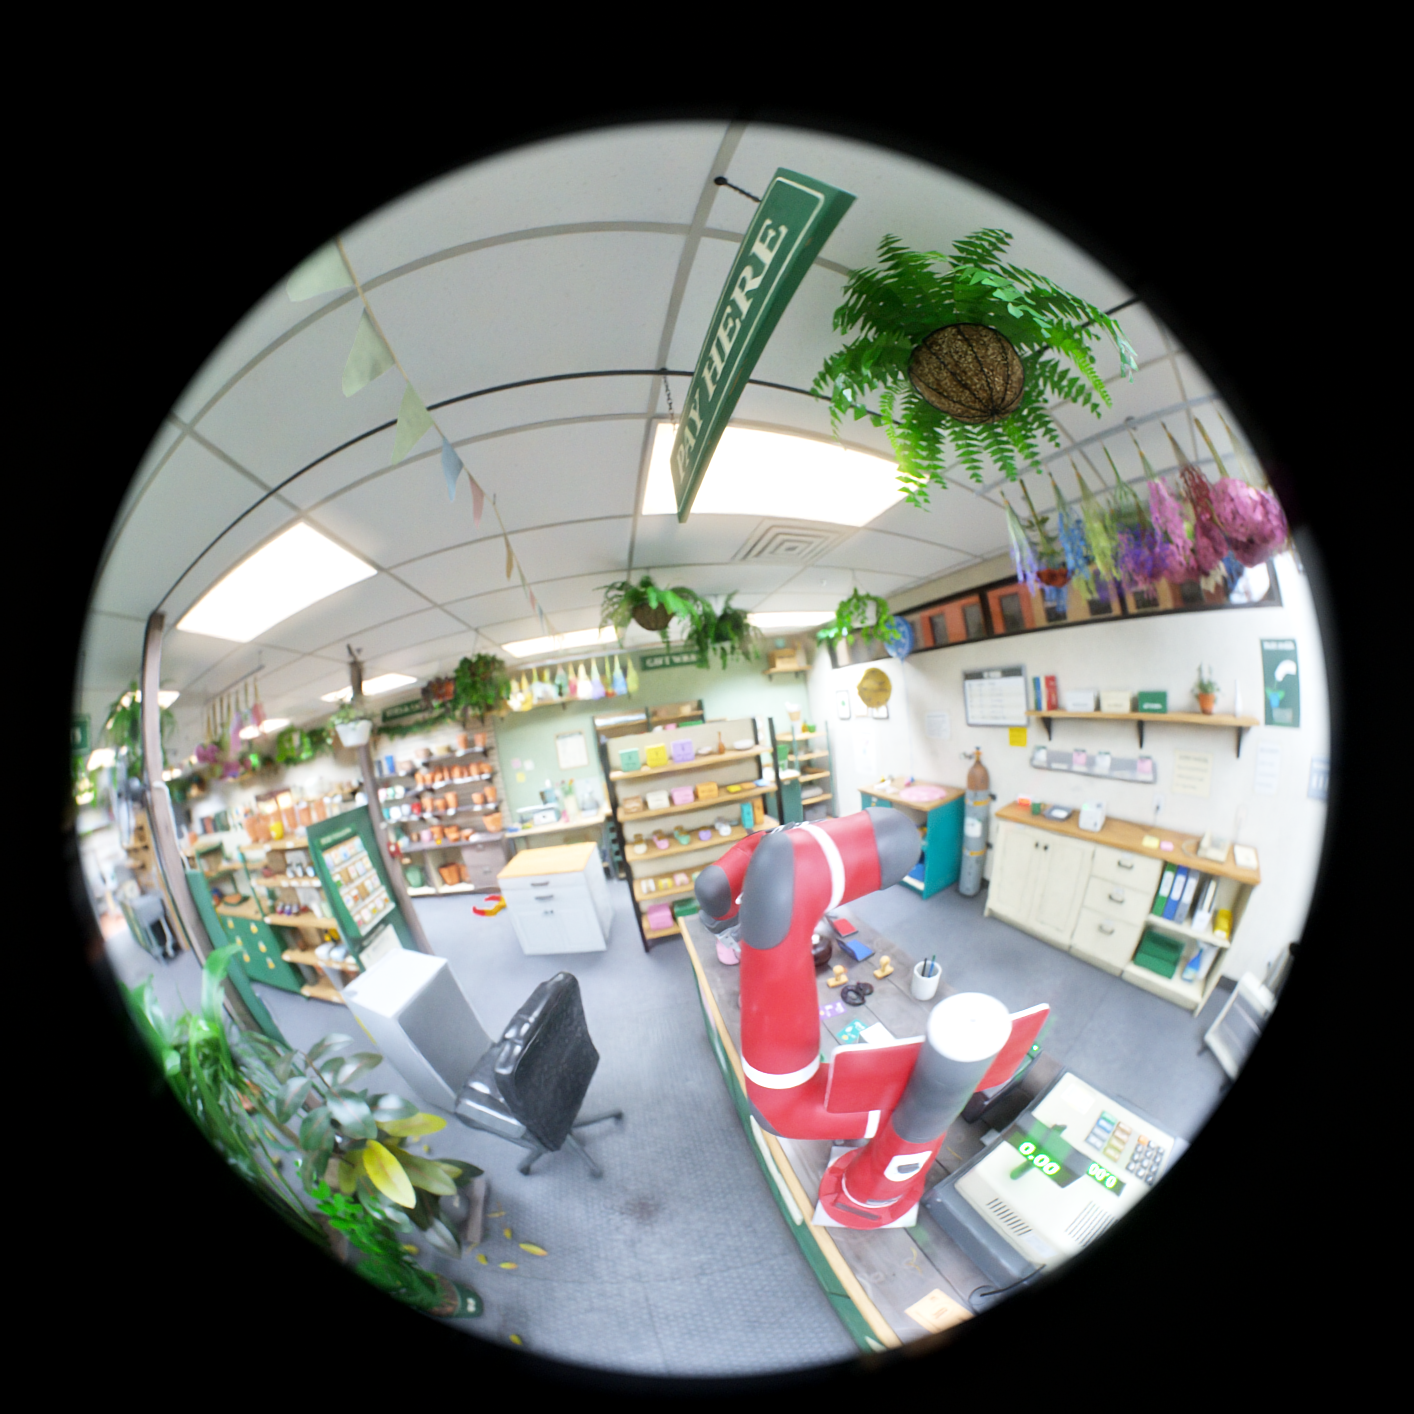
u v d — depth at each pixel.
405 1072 0.859
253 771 2.714
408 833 3.837
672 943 2.656
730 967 1.133
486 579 1.563
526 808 3.969
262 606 0.690
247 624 0.697
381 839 2.084
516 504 1.023
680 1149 0.892
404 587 1.292
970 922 2.005
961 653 2.371
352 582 1.000
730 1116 1.065
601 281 0.247
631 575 2.018
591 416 0.685
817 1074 0.328
